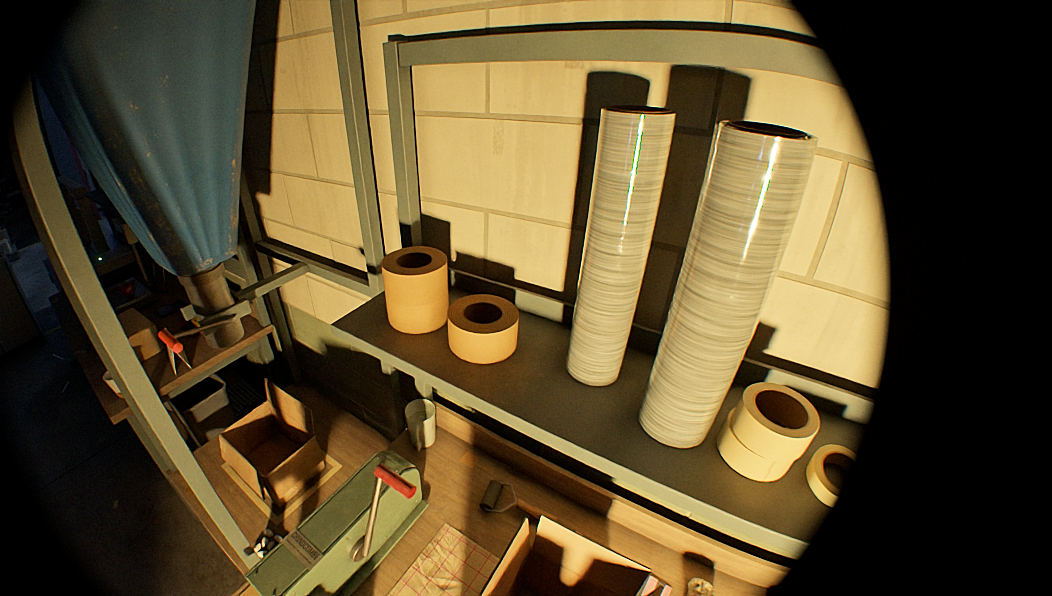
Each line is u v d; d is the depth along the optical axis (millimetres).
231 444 1502
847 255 510
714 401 510
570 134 711
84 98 624
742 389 647
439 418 1297
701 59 489
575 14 615
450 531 1008
